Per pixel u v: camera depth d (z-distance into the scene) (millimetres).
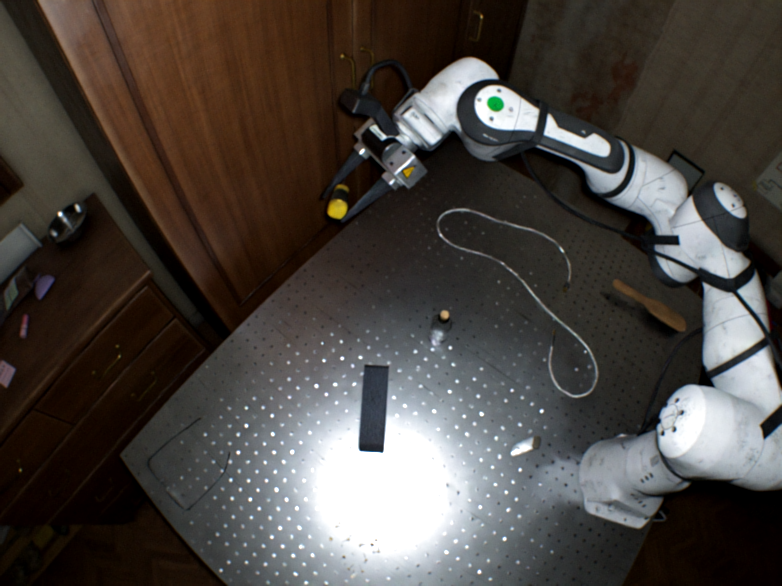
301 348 728
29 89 535
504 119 438
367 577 511
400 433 653
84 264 713
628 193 494
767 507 1024
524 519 571
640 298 786
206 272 698
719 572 1067
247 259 791
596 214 1678
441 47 881
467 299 803
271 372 698
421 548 543
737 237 375
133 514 1101
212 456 602
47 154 666
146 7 296
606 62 1115
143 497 1066
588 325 783
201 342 1061
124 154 403
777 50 646
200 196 577
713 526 1194
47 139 645
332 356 723
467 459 631
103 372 720
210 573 1097
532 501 588
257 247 798
